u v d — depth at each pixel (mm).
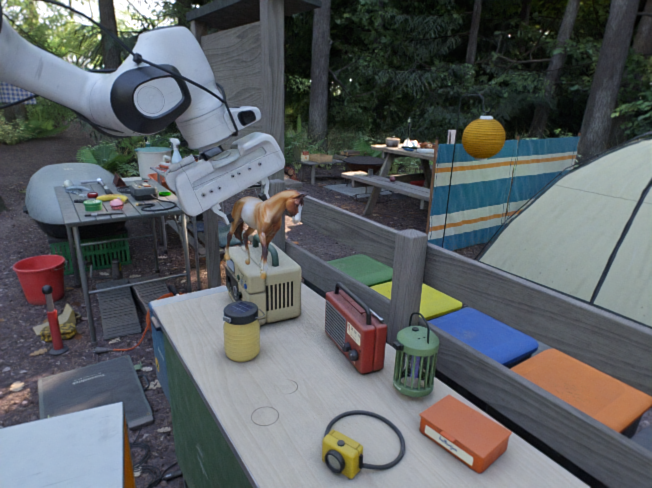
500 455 794
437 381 1002
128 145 7966
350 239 1423
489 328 1445
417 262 1131
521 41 9850
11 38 565
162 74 617
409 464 775
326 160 6603
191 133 698
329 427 846
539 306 895
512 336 1400
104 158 6938
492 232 3969
